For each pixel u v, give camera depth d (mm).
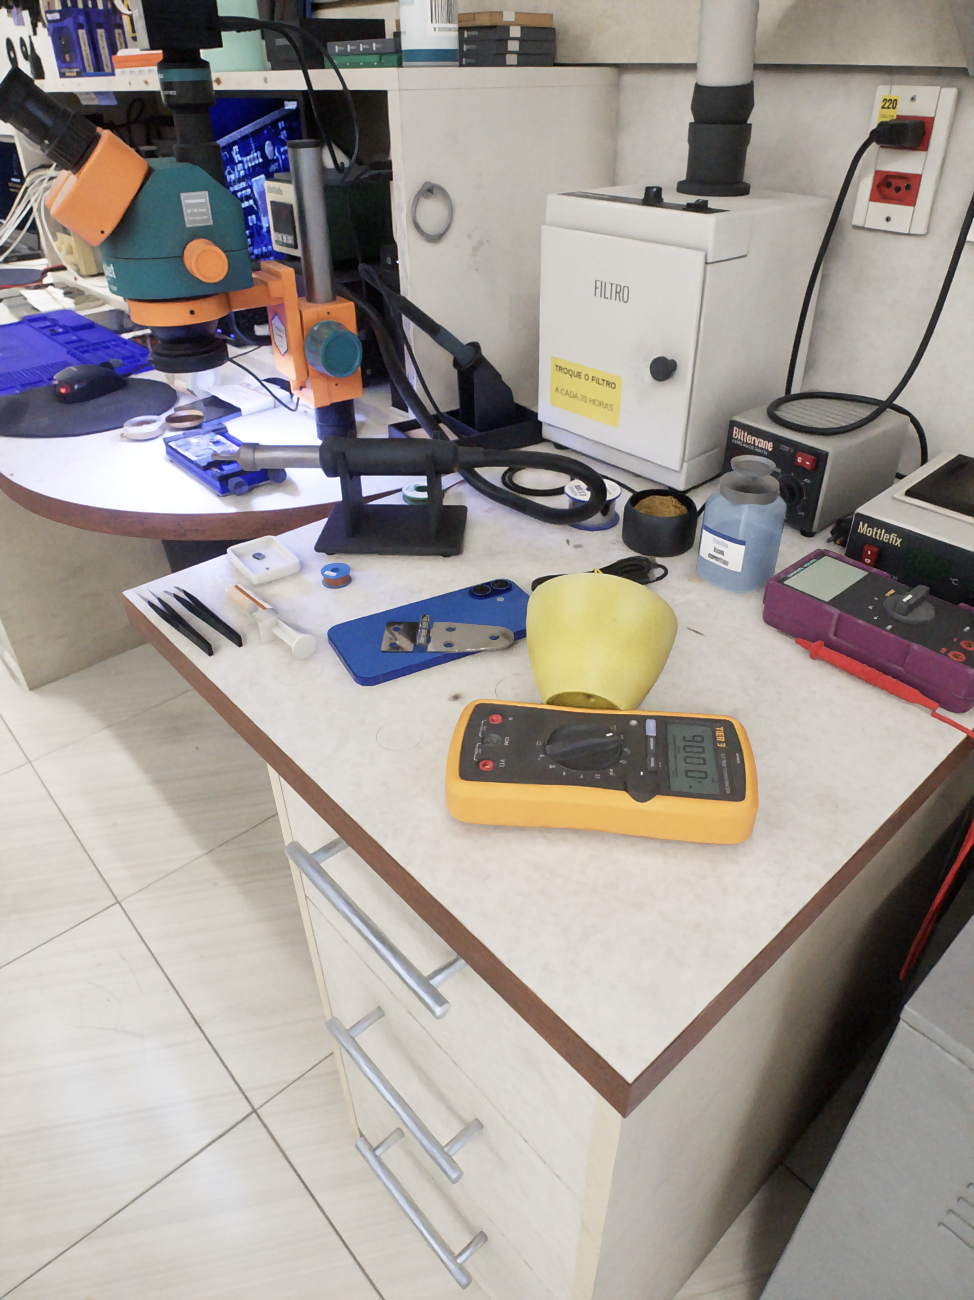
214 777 1606
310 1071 1133
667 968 408
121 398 1091
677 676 602
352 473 734
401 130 796
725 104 756
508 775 466
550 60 952
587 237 784
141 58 1136
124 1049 1156
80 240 1637
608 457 886
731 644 634
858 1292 650
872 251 818
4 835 1483
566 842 475
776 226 752
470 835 480
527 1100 545
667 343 765
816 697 581
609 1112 457
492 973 424
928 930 715
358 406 1044
